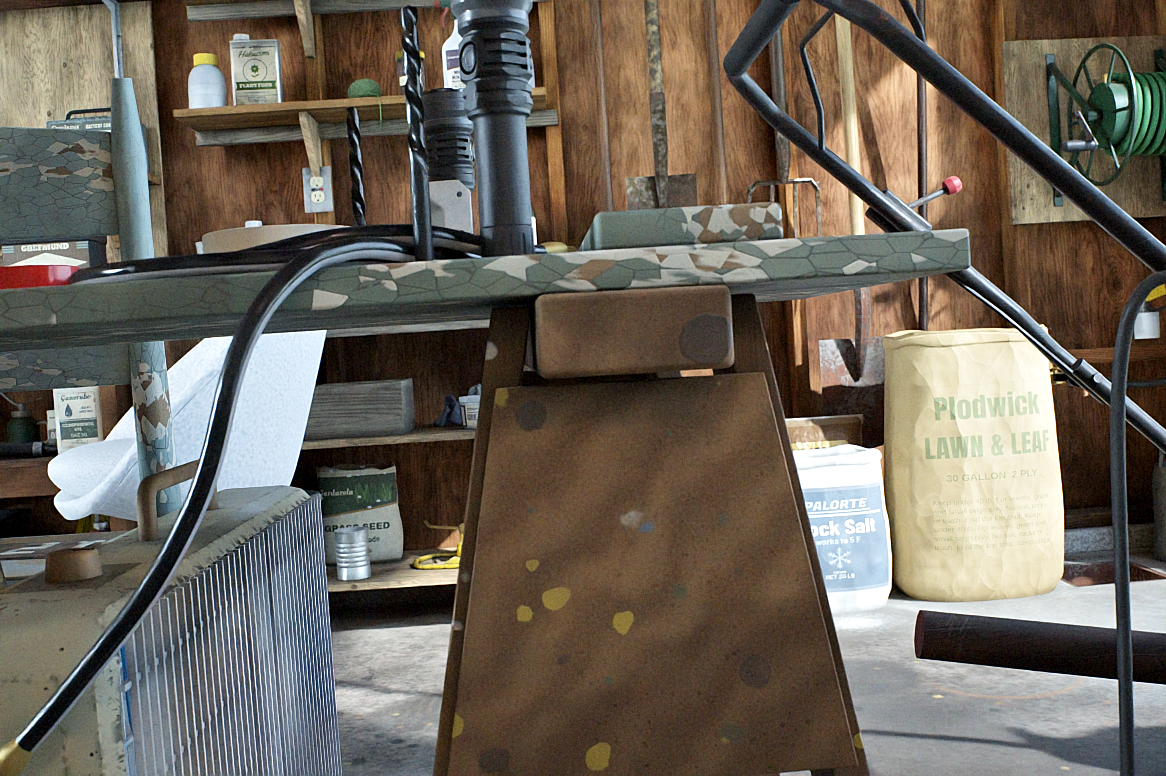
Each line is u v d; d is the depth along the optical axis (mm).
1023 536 2588
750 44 1165
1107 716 1805
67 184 964
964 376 2581
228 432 499
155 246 2946
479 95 562
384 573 2662
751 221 548
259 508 879
